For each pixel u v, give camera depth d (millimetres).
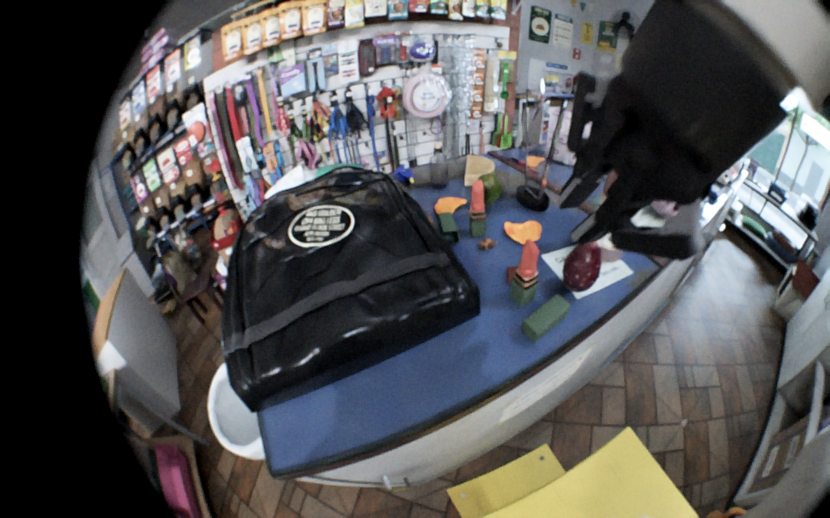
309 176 408
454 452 446
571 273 319
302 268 244
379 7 873
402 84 1393
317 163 1348
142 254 828
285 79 864
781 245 1703
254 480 470
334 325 230
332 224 290
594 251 299
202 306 1060
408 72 1332
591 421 956
